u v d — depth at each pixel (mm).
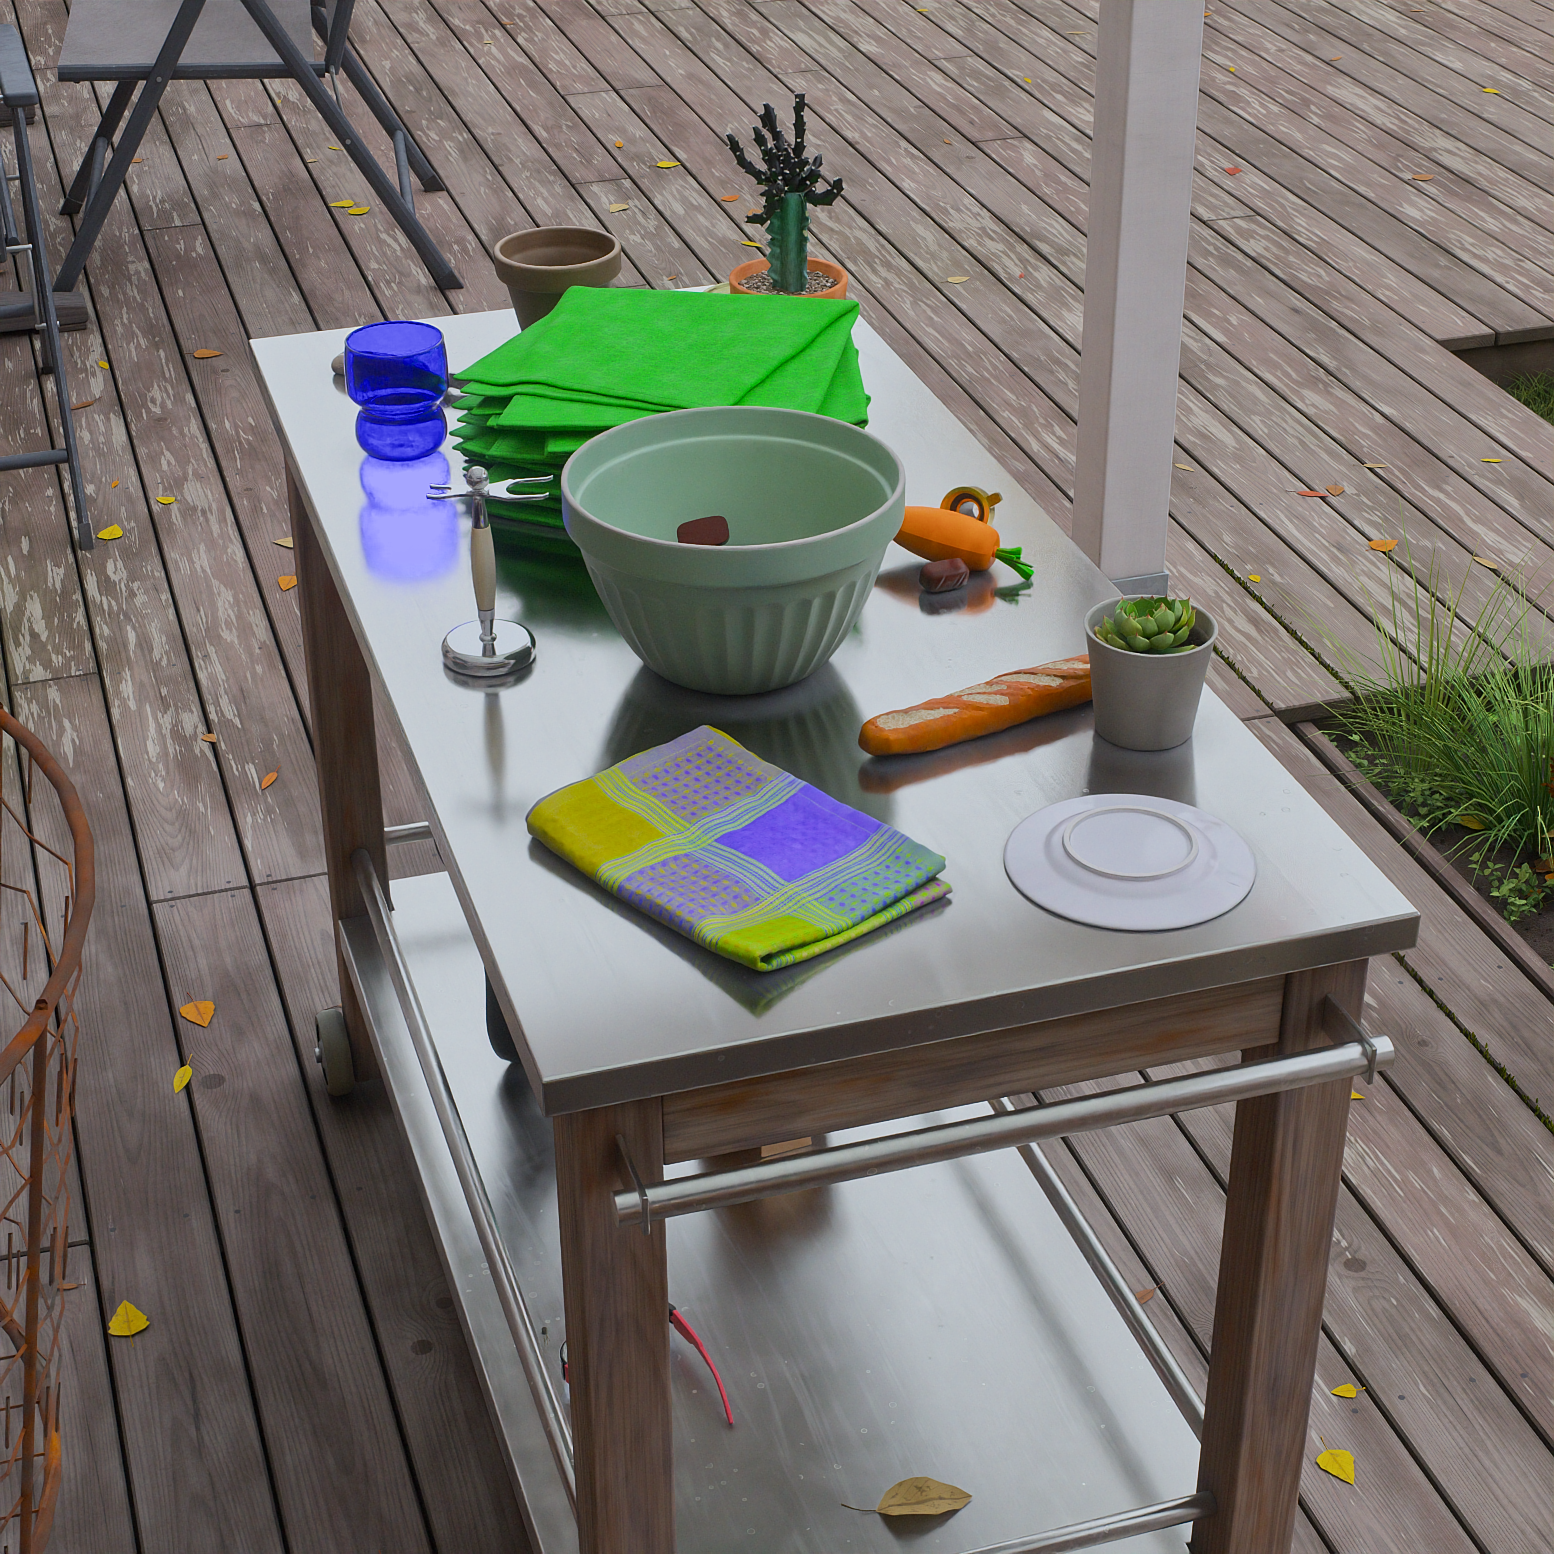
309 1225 2714
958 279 4986
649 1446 1740
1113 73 3241
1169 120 3248
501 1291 2173
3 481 4253
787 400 2107
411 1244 2688
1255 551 4011
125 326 4817
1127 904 1686
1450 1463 2423
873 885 1693
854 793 1815
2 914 3199
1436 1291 2620
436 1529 2363
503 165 5575
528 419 2119
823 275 2419
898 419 2351
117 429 4424
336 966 3103
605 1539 1769
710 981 1629
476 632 1984
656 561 1817
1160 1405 2164
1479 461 4286
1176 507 4143
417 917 2773
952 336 4749
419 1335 2575
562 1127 1623
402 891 2815
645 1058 1563
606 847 1727
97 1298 2645
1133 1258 2664
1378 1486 2399
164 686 3676
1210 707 1912
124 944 3143
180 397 4537
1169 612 1821
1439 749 3413
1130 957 1648
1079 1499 2078
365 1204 2741
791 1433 2141
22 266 5086
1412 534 4060
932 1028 1614
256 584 4253
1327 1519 2366
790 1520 2061
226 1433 2464
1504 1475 2409
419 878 2836
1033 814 1784
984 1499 2079
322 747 2670
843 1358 2214
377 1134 2839
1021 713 1879
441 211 5333
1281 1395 1901
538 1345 2118
